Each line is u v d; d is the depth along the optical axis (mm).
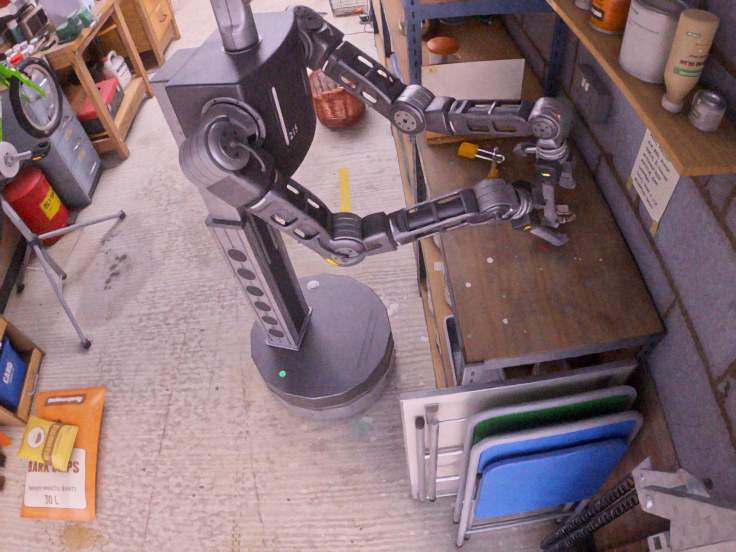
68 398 1895
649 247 986
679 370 893
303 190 941
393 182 2561
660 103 675
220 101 814
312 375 1678
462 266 1096
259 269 1371
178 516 1655
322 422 1839
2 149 1561
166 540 1599
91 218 2702
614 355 1222
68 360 2121
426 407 1062
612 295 1004
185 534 1612
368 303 1827
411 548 1525
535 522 1520
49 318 2287
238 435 1837
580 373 1017
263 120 868
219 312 2194
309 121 1043
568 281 1039
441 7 1156
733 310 701
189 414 1908
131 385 2012
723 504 375
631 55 704
